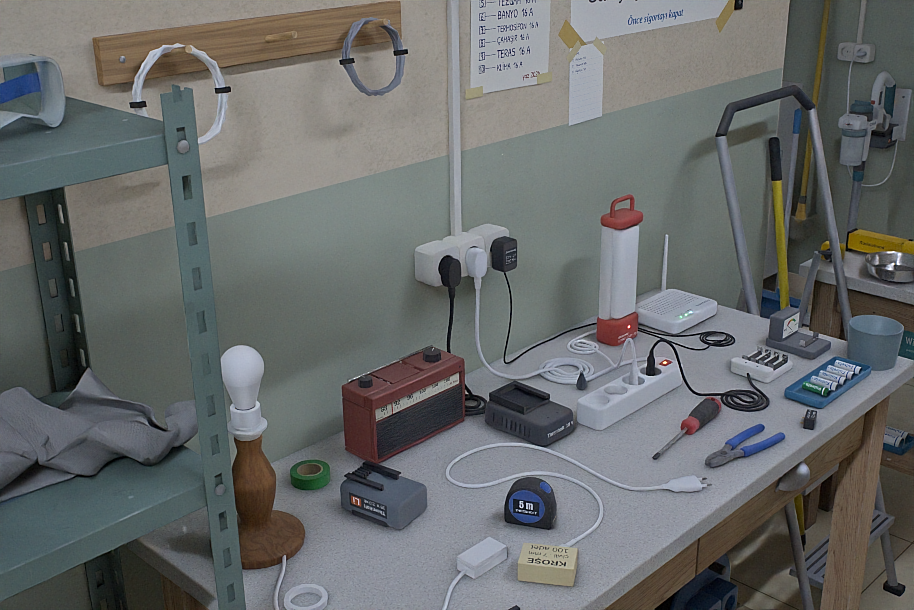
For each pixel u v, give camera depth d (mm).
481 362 2119
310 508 1653
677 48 2333
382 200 1823
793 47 4508
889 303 2742
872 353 2061
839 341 2203
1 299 1389
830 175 4549
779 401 1961
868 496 2190
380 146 1790
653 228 2441
